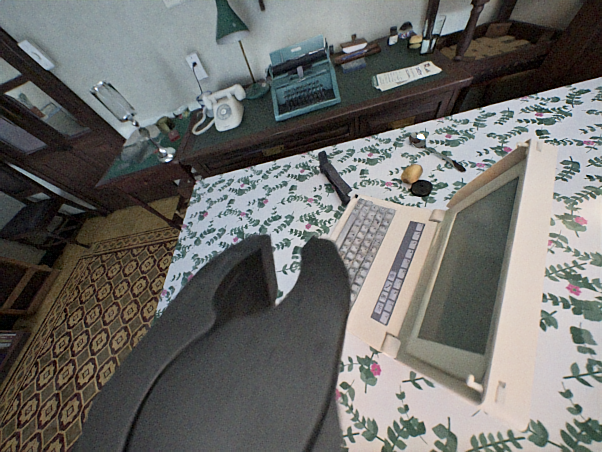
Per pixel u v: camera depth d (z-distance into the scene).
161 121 1.193
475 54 0.891
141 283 1.586
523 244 0.184
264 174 0.704
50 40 1.008
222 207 0.672
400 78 0.795
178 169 1.072
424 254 0.371
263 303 0.133
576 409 0.269
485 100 0.995
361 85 0.855
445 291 0.263
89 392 1.234
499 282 0.191
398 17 1.007
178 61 1.112
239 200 0.667
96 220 2.252
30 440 1.177
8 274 1.647
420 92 0.728
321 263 0.096
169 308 0.074
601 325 0.303
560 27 0.785
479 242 0.250
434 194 0.491
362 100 0.794
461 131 0.571
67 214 2.227
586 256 0.351
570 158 0.448
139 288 1.565
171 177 1.127
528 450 0.262
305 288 0.080
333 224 0.522
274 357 0.057
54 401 1.263
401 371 0.336
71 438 1.123
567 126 0.491
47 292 1.825
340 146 0.675
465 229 0.293
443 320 0.239
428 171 0.530
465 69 0.789
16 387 1.391
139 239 1.877
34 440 1.170
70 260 1.991
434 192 0.493
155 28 0.993
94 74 1.142
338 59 1.034
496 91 1.099
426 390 0.317
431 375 0.220
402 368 0.338
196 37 1.030
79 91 1.211
